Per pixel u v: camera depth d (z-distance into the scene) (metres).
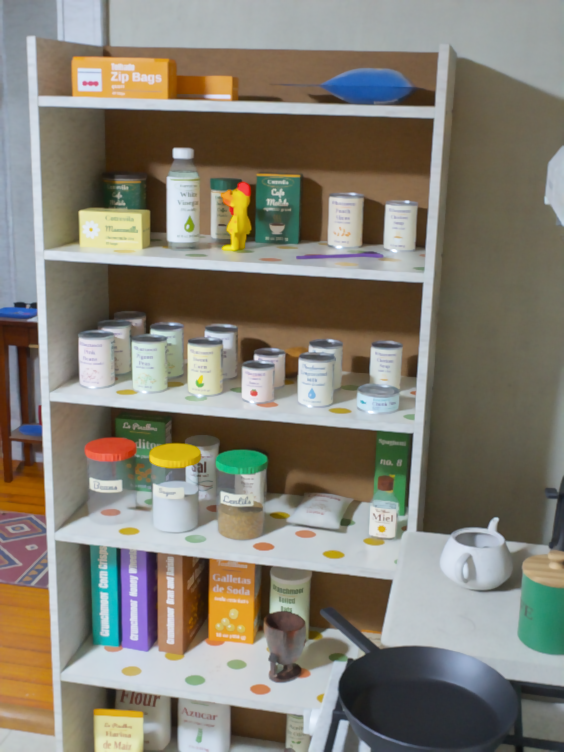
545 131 2.121
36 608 3.497
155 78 1.943
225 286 2.320
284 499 2.393
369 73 1.904
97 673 2.280
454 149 2.169
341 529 2.236
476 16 2.089
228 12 2.189
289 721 2.507
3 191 4.542
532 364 2.257
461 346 2.279
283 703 2.186
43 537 4.039
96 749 2.427
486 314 2.249
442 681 1.481
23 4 4.316
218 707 2.510
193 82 2.044
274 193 2.159
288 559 2.085
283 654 2.236
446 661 1.485
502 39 2.091
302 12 2.158
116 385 2.157
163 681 2.256
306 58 2.148
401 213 2.091
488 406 2.303
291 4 2.158
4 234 4.596
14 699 2.972
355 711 1.404
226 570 2.374
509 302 2.231
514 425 2.303
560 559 1.563
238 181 2.178
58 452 2.166
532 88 2.104
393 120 2.146
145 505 2.337
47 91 1.970
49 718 2.877
